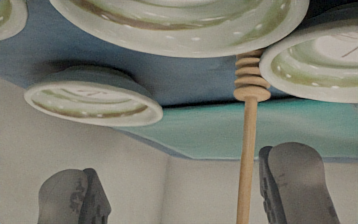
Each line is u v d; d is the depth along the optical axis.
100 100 0.360
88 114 0.371
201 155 0.549
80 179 0.105
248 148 0.251
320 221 0.089
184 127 0.427
